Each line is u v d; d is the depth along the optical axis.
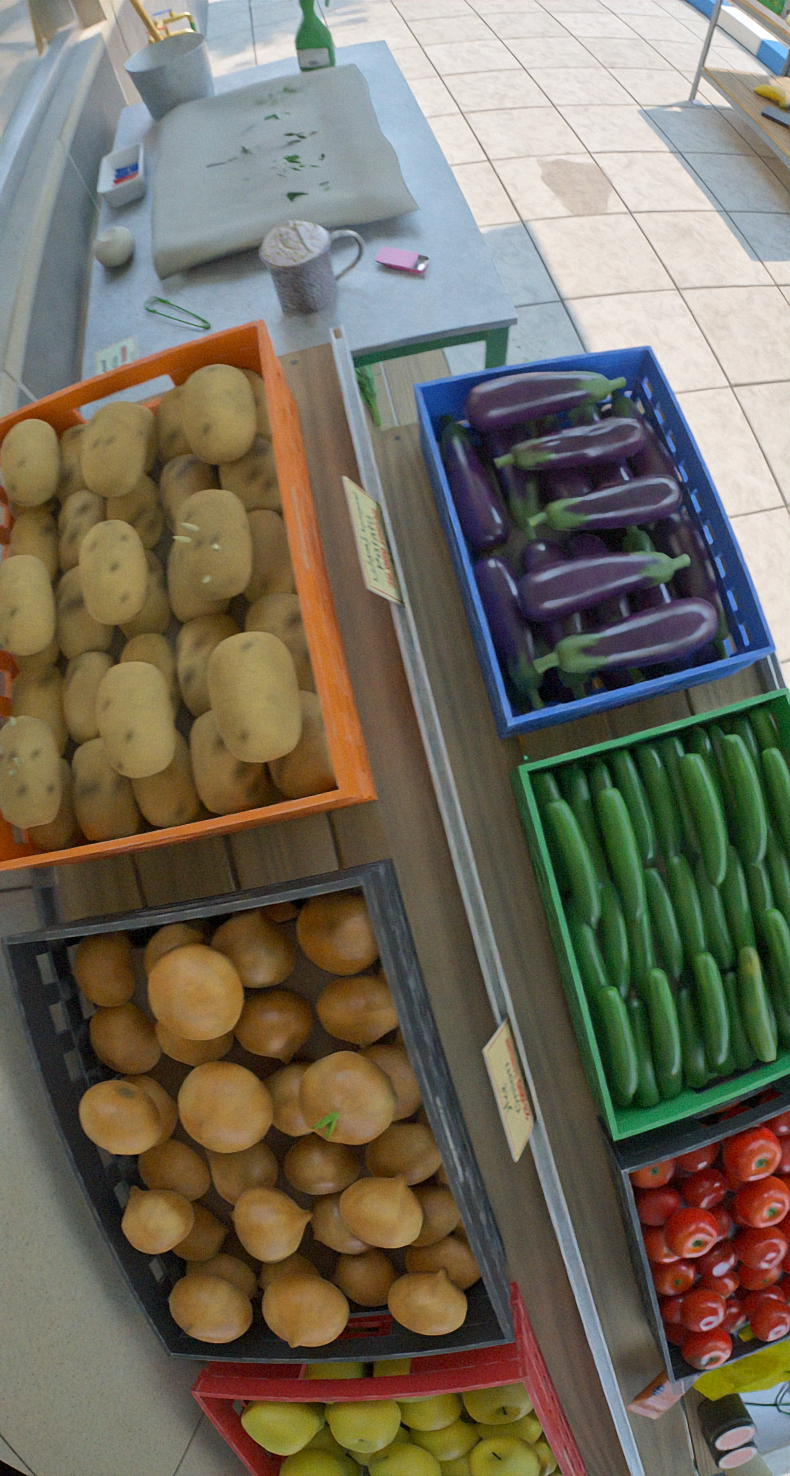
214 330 0.779
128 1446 0.208
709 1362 0.420
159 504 0.499
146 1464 0.204
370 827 0.523
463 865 0.498
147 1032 0.419
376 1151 0.391
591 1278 0.581
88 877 0.511
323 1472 0.253
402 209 0.791
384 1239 0.312
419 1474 0.252
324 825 0.523
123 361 0.769
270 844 0.520
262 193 0.809
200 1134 0.323
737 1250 0.513
